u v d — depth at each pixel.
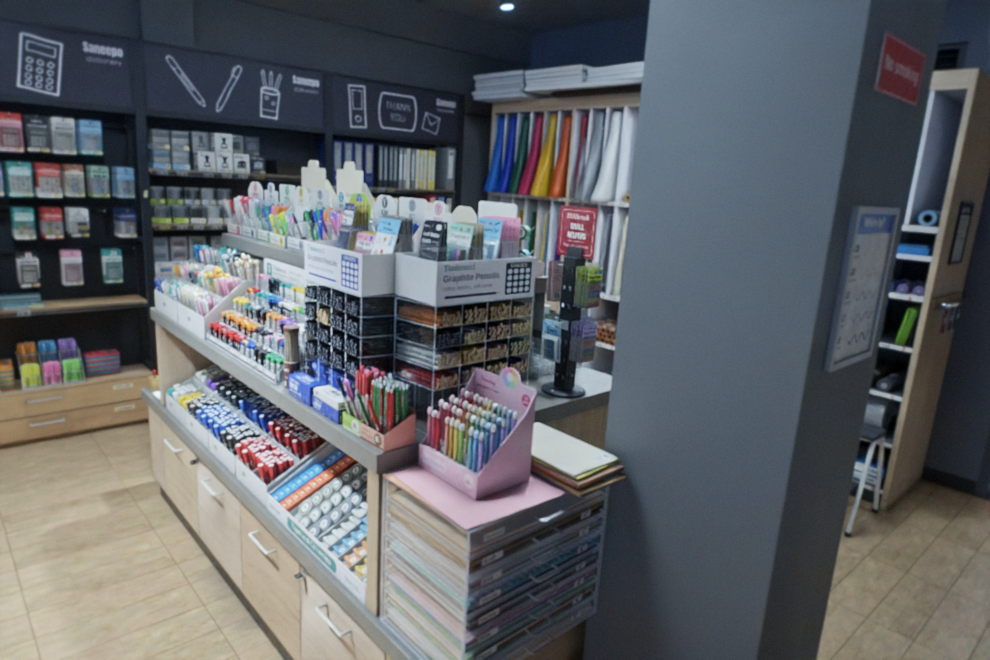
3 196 3.569
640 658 1.596
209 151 4.159
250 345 2.082
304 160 4.689
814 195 1.172
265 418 2.380
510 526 1.403
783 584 1.376
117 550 2.759
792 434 1.250
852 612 2.637
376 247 1.711
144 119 3.742
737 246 1.292
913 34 1.230
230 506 2.370
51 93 3.431
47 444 3.724
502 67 5.843
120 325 4.096
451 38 5.367
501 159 5.507
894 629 2.548
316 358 1.949
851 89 1.108
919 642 2.480
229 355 2.187
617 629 1.643
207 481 2.547
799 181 1.188
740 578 1.367
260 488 2.116
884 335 3.636
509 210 1.925
